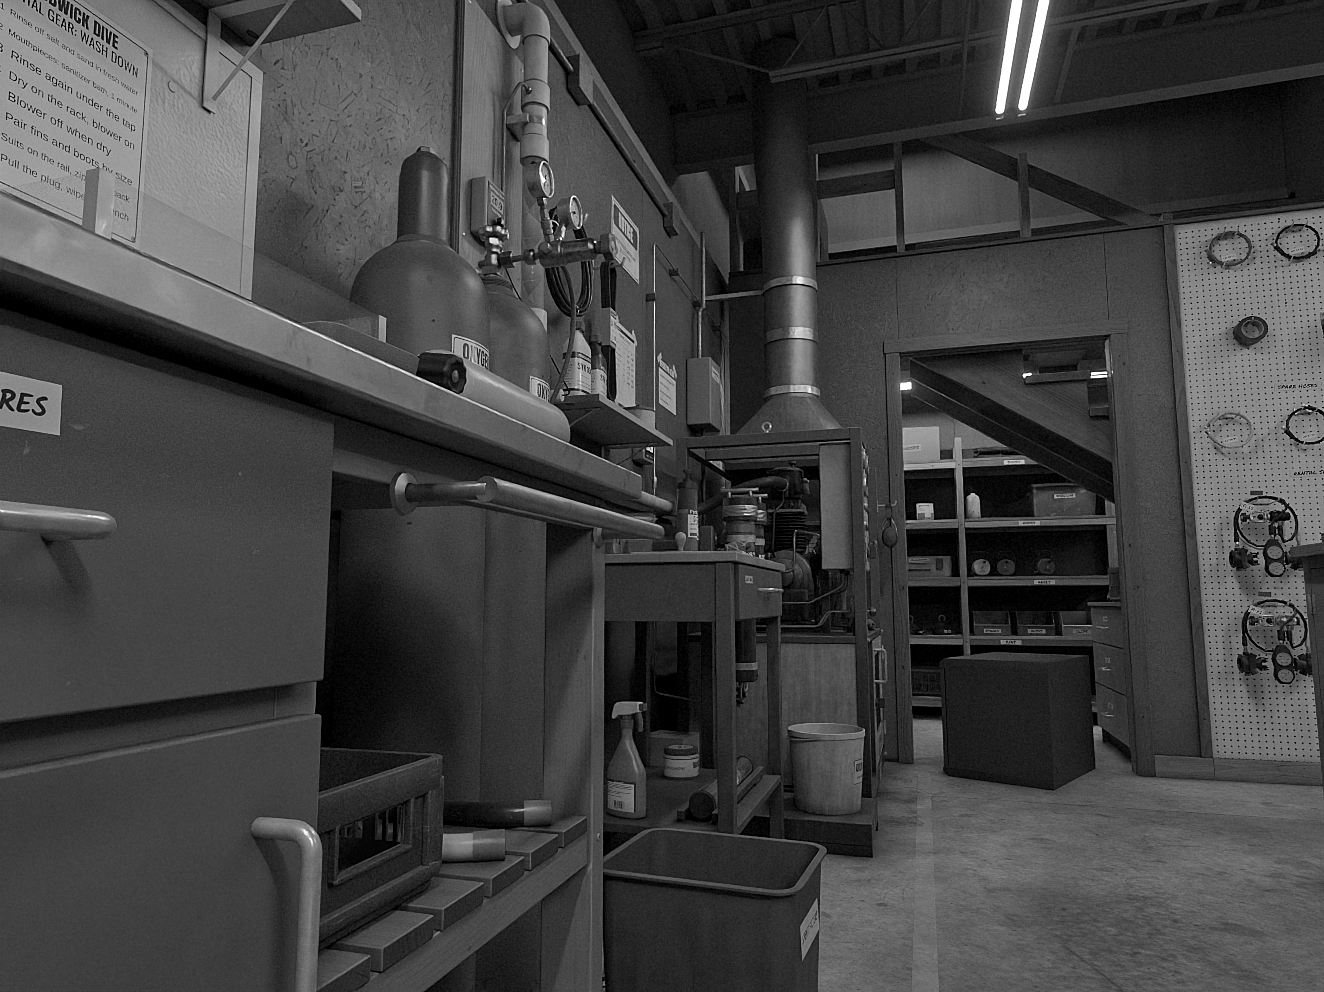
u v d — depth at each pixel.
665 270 3.527
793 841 1.313
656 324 3.376
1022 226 4.086
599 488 0.961
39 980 0.356
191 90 1.213
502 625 1.565
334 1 1.230
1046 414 4.079
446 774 1.322
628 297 3.055
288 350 0.470
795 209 3.871
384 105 1.665
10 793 0.347
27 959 0.351
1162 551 3.752
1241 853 2.552
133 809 0.400
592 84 2.658
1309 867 2.420
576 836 0.945
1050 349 4.953
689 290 3.896
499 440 0.703
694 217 4.712
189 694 0.432
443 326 1.386
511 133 2.152
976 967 1.757
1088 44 3.831
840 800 2.622
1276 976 1.719
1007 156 4.232
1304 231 3.729
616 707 2.090
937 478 5.988
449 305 1.395
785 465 3.743
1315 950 1.847
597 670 1.018
